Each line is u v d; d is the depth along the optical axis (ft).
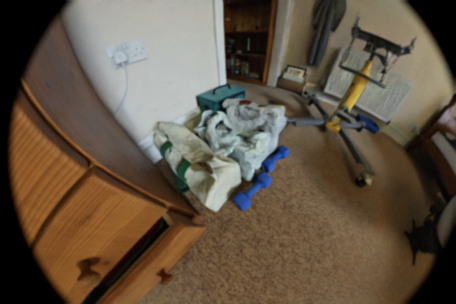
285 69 4.380
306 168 1.784
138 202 0.388
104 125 0.506
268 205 1.398
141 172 0.669
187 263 0.909
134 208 0.377
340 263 0.776
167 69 1.270
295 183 1.604
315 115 3.099
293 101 3.736
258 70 5.216
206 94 1.875
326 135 2.425
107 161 0.308
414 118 1.521
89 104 0.385
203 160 1.073
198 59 1.545
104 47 0.507
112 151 0.416
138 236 0.443
